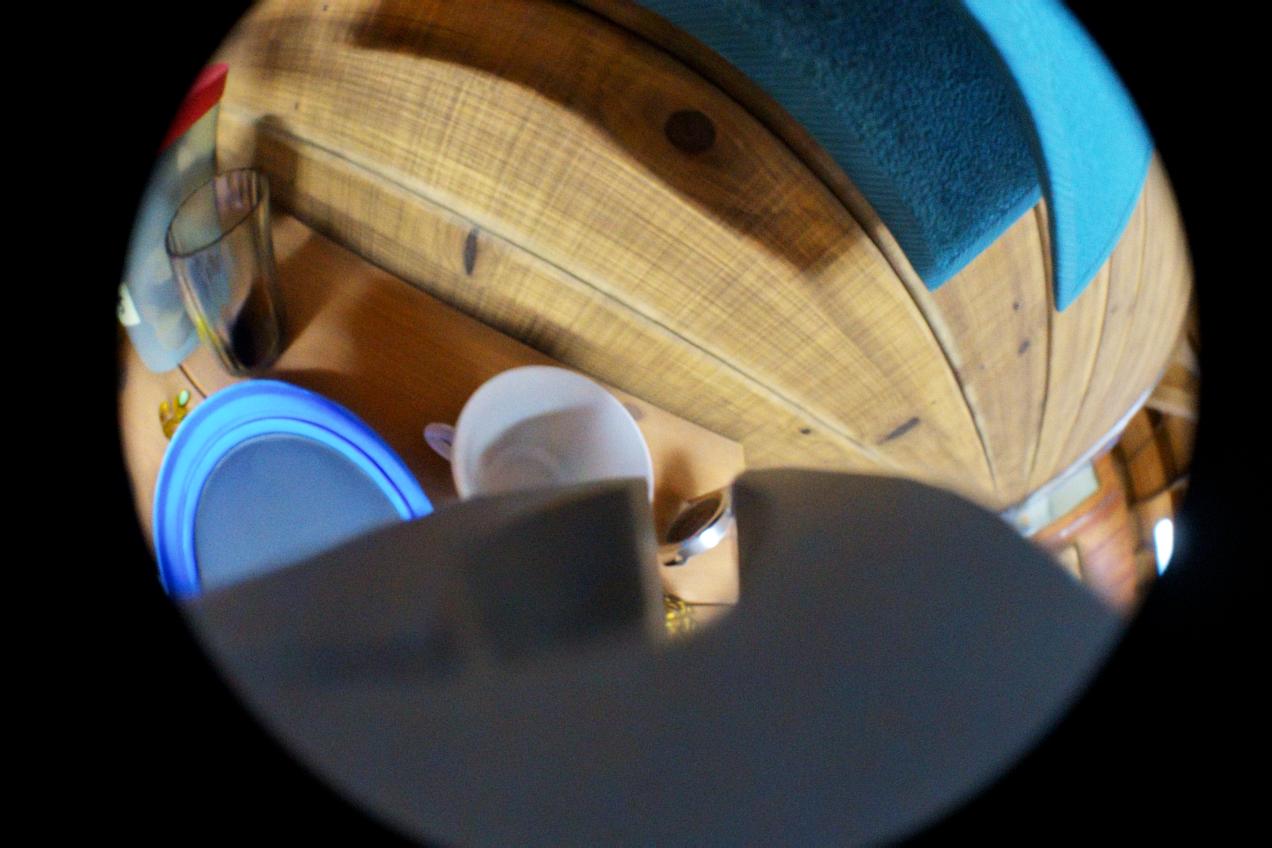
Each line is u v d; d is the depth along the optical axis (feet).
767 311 0.682
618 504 0.198
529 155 0.462
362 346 0.494
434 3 0.219
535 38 0.312
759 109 0.398
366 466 0.380
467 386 0.614
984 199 0.272
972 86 0.168
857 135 0.268
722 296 0.663
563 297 0.685
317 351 0.417
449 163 0.457
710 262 0.607
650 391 0.900
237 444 0.216
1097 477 4.037
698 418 0.984
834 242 0.548
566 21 0.295
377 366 0.501
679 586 0.633
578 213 0.544
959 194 0.280
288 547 0.220
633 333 0.751
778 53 0.220
